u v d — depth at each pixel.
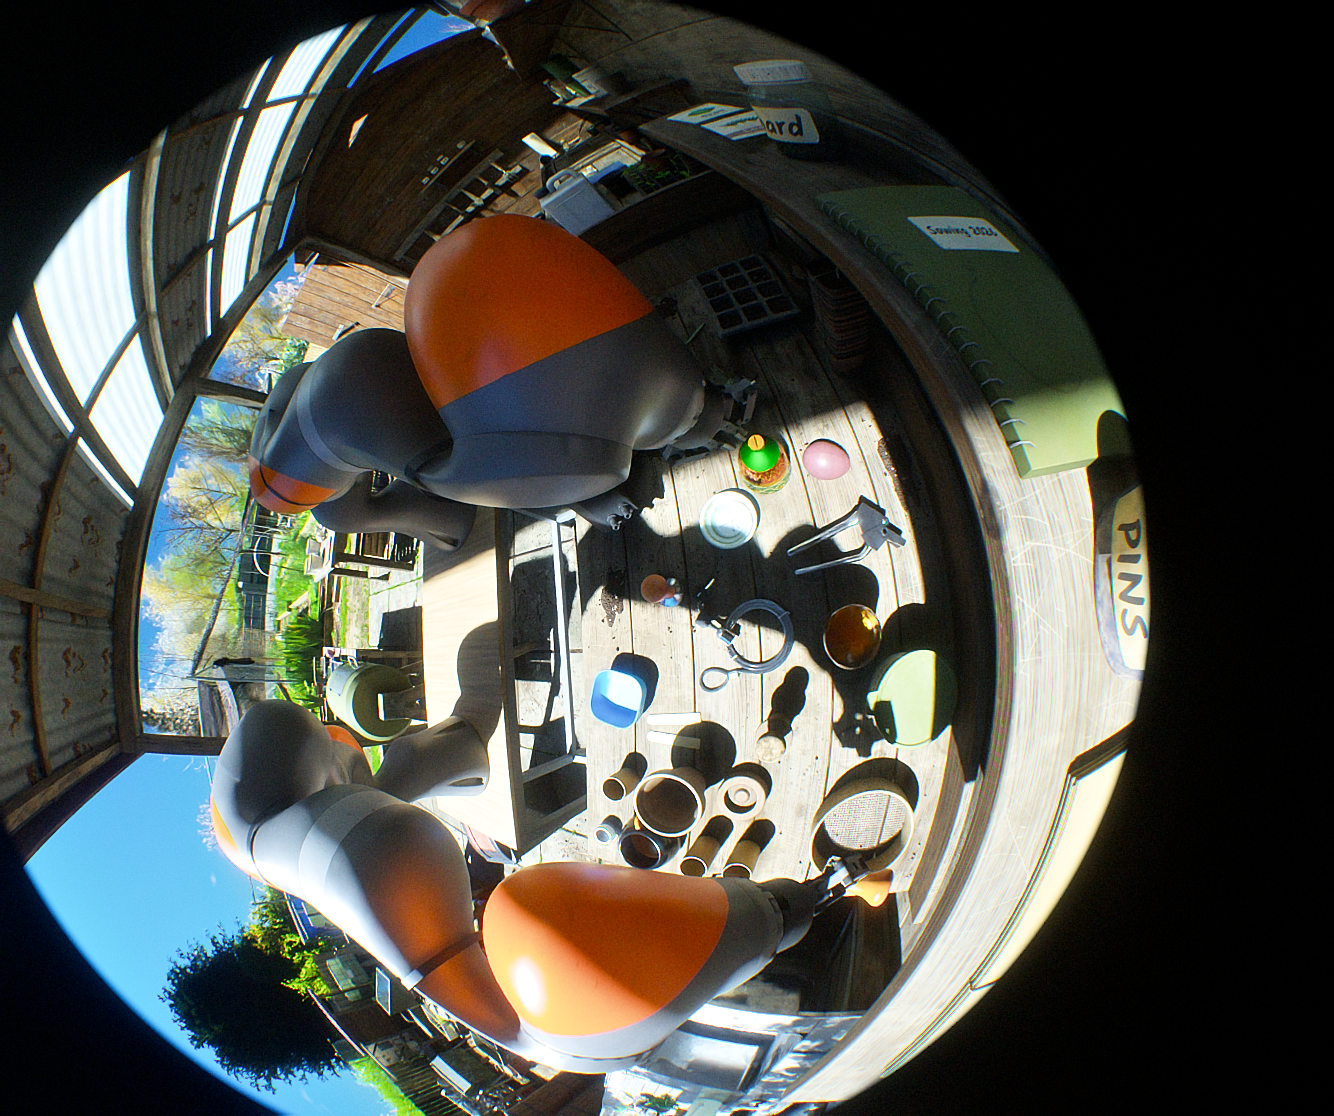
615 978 0.080
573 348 0.117
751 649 0.468
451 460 0.172
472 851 2.064
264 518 13.143
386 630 3.245
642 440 0.211
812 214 0.079
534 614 1.883
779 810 0.383
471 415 0.143
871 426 0.343
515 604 1.999
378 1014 1.967
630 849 0.512
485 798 0.787
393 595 3.193
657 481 0.607
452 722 0.845
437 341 0.121
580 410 0.135
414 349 0.137
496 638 0.812
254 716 0.263
